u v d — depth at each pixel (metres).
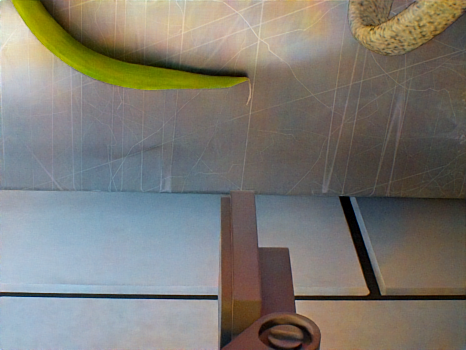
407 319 0.341
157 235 0.375
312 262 0.366
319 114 0.360
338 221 0.390
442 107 0.361
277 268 0.182
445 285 0.359
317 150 0.370
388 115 0.362
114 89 0.350
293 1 0.332
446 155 0.374
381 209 0.399
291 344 0.155
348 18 0.309
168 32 0.337
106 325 0.330
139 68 0.338
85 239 0.370
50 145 0.363
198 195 0.400
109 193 0.397
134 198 0.395
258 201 0.399
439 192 0.385
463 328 0.338
